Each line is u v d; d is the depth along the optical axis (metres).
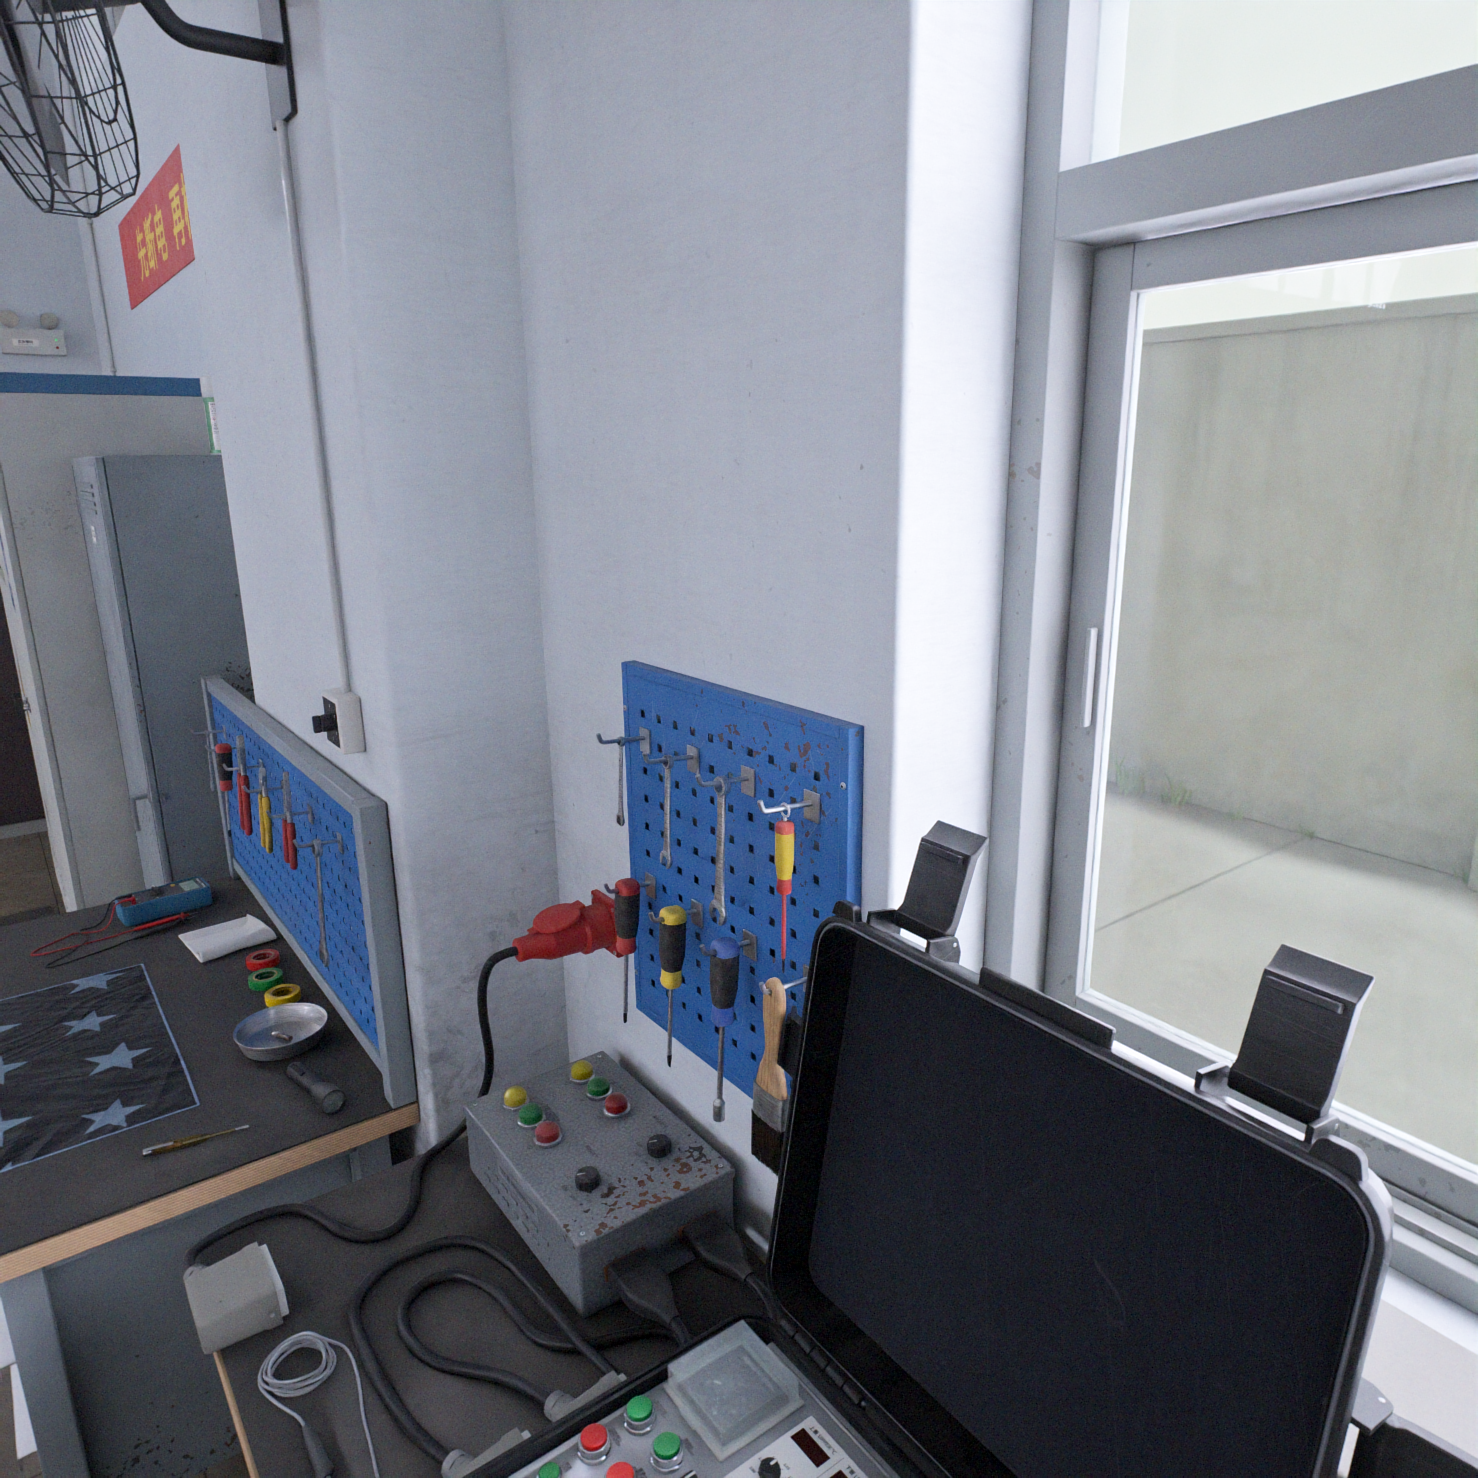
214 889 2.485
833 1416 0.914
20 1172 1.503
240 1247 1.355
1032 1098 0.828
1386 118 0.710
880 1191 0.960
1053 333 0.955
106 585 2.539
